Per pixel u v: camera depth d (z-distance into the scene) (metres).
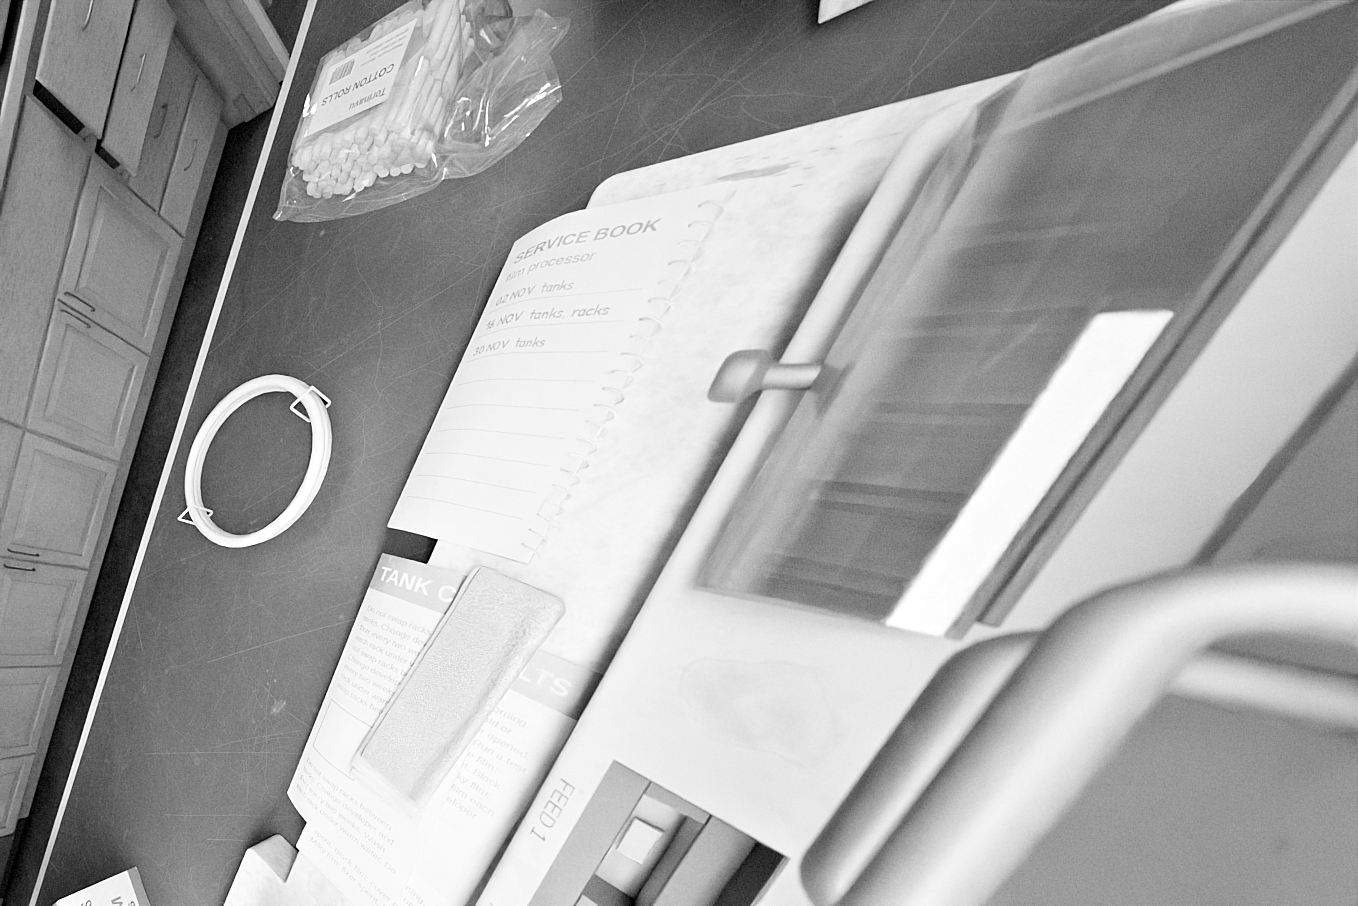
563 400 0.218
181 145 1.612
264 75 1.547
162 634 0.492
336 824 0.279
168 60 1.488
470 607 0.230
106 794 0.538
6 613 1.837
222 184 1.784
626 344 0.203
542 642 0.210
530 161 0.277
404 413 0.319
